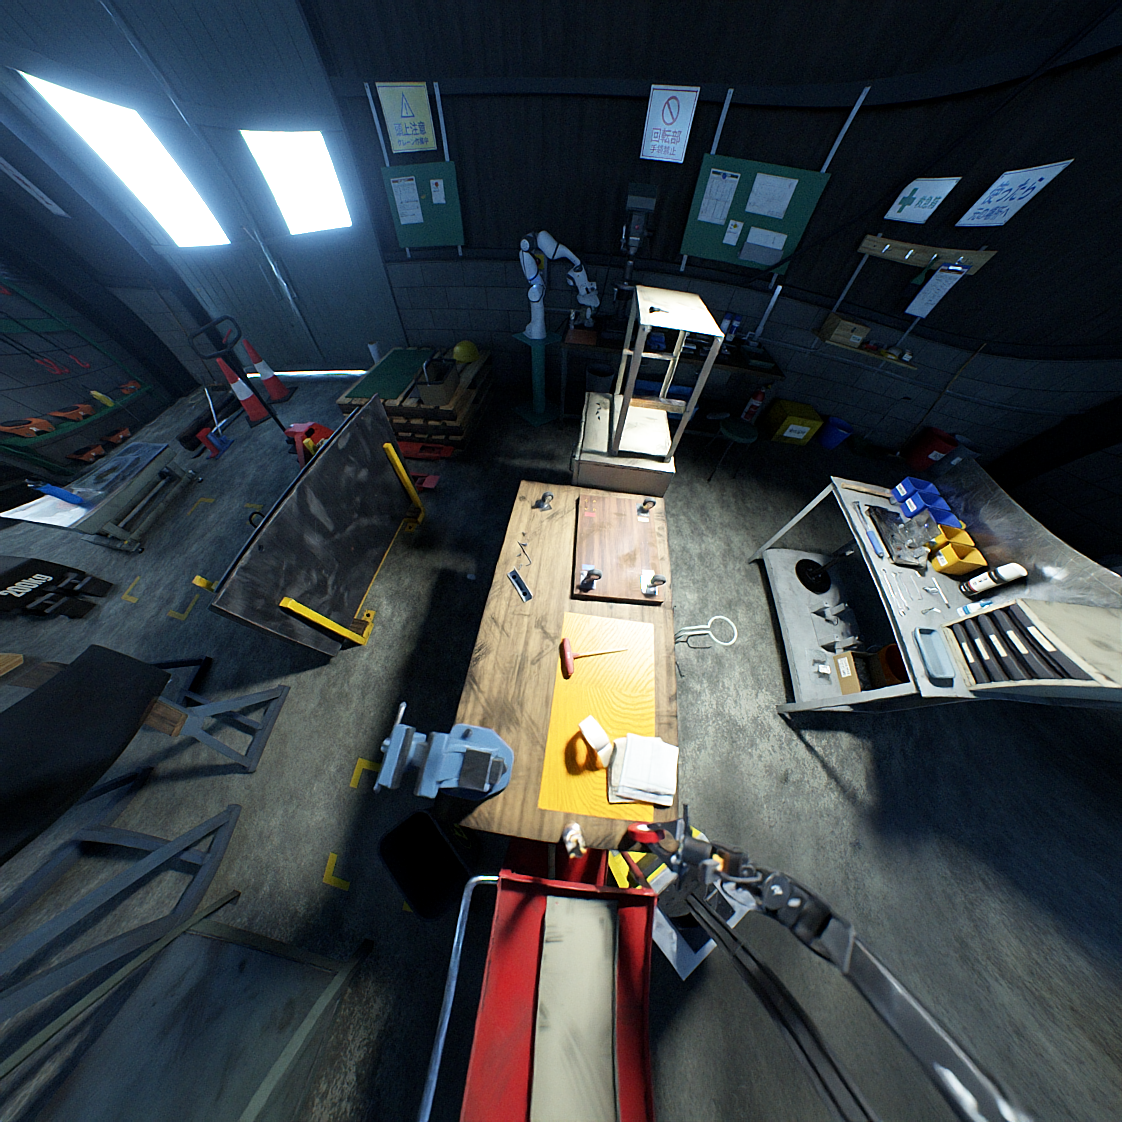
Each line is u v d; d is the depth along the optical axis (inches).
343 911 39.37
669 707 31.56
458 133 62.35
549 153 64.79
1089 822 47.21
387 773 22.01
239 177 73.10
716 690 63.28
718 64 49.71
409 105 56.98
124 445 108.42
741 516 91.20
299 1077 27.43
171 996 30.03
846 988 35.29
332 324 116.39
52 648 58.74
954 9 46.53
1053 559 31.63
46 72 67.42
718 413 105.13
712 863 17.00
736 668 65.92
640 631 36.16
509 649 34.59
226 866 40.50
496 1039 18.06
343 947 36.51
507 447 105.11
